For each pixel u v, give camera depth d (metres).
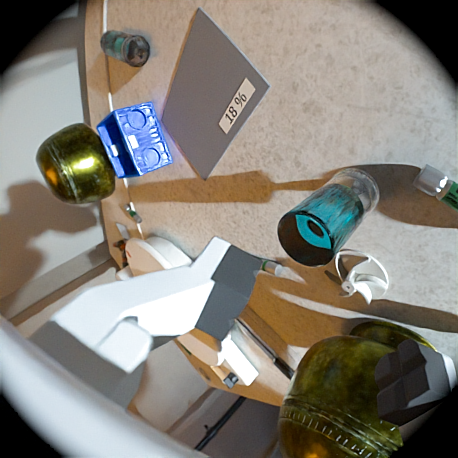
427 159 0.117
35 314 1.256
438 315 0.149
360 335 0.205
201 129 0.231
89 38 0.300
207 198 0.285
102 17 0.255
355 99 0.129
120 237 0.716
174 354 1.432
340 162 0.154
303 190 0.185
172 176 0.318
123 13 0.226
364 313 0.199
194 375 1.415
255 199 0.228
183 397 1.338
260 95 0.169
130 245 0.445
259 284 0.295
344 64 0.123
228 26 0.158
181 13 0.179
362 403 0.123
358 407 0.122
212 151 0.235
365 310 0.196
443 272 0.136
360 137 0.137
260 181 0.212
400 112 0.116
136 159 0.272
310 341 0.276
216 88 0.193
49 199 0.669
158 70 0.235
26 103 0.412
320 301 0.232
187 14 0.176
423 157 0.118
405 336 0.173
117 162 0.326
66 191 0.330
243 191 0.234
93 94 0.376
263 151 0.194
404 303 0.166
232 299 0.051
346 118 0.138
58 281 1.289
